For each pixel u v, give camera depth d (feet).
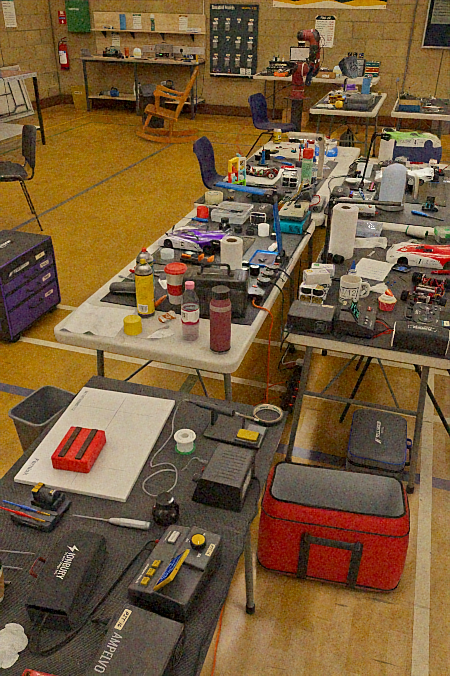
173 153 24.887
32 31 31.979
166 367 10.616
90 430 5.028
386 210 10.853
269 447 5.122
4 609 3.754
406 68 28.971
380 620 6.371
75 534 3.999
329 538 6.337
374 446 8.096
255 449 5.098
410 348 6.535
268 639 6.167
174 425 5.368
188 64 30.180
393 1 27.862
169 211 18.251
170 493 4.356
